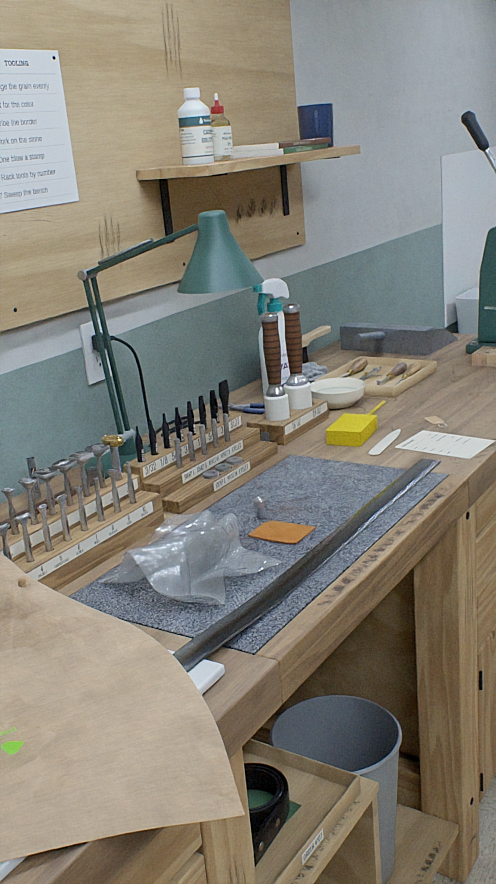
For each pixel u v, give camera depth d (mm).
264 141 2153
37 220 1587
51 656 1062
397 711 1921
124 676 1020
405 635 1850
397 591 1827
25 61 1528
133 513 1385
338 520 1410
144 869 932
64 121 1614
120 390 1684
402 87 2788
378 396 2025
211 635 1091
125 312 1832
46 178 1593
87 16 1638
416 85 2870
